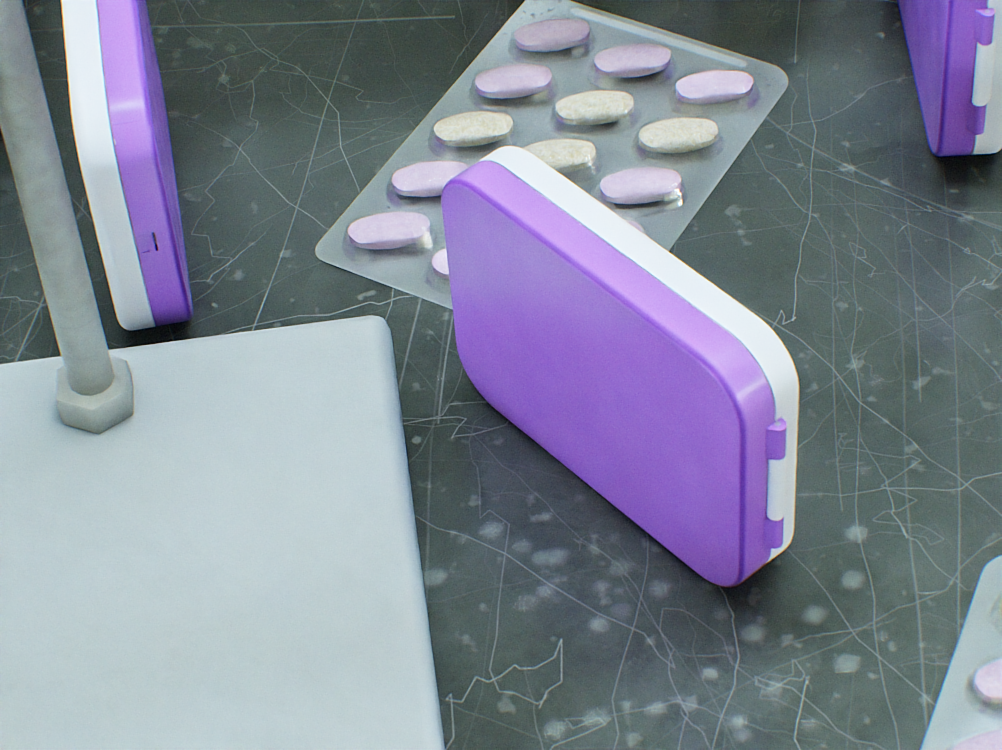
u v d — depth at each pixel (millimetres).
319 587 521
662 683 516
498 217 517
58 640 515
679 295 496
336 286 598
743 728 507
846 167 615
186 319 586
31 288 605
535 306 526
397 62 651
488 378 562
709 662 519
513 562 540
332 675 505
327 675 505
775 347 488
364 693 502
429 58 652
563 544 542
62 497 541
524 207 515
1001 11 573
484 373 562
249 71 653
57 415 557
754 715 509
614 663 520
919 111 627
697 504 516
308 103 643
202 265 606
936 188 608
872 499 545
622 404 519
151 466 546
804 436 558
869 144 620
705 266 595
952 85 589
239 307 596
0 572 528
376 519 532
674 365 493
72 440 552
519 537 544
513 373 551
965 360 570
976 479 547
